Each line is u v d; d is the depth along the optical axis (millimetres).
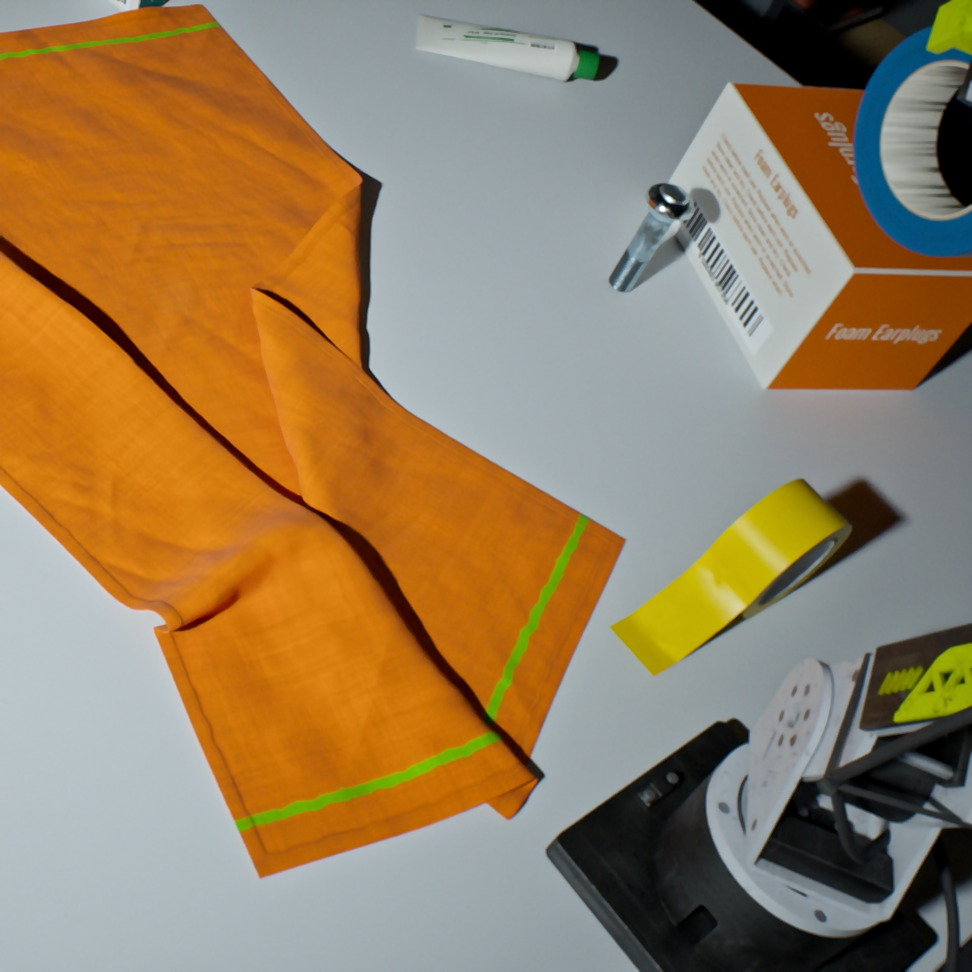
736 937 746
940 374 1140
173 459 926
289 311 1023
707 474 1021
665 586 947
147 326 1011
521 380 1047
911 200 816
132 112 1162
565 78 1291
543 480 988
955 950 751
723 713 890
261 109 1196
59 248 1045
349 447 955
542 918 780
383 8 1332
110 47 1213
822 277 1033
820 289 1034
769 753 742
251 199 1120
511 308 1096
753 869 726
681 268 1166
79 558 874
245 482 922
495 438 1005
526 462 996
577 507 978
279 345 1001
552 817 821
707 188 1154
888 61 823
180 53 1226
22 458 915
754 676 913
